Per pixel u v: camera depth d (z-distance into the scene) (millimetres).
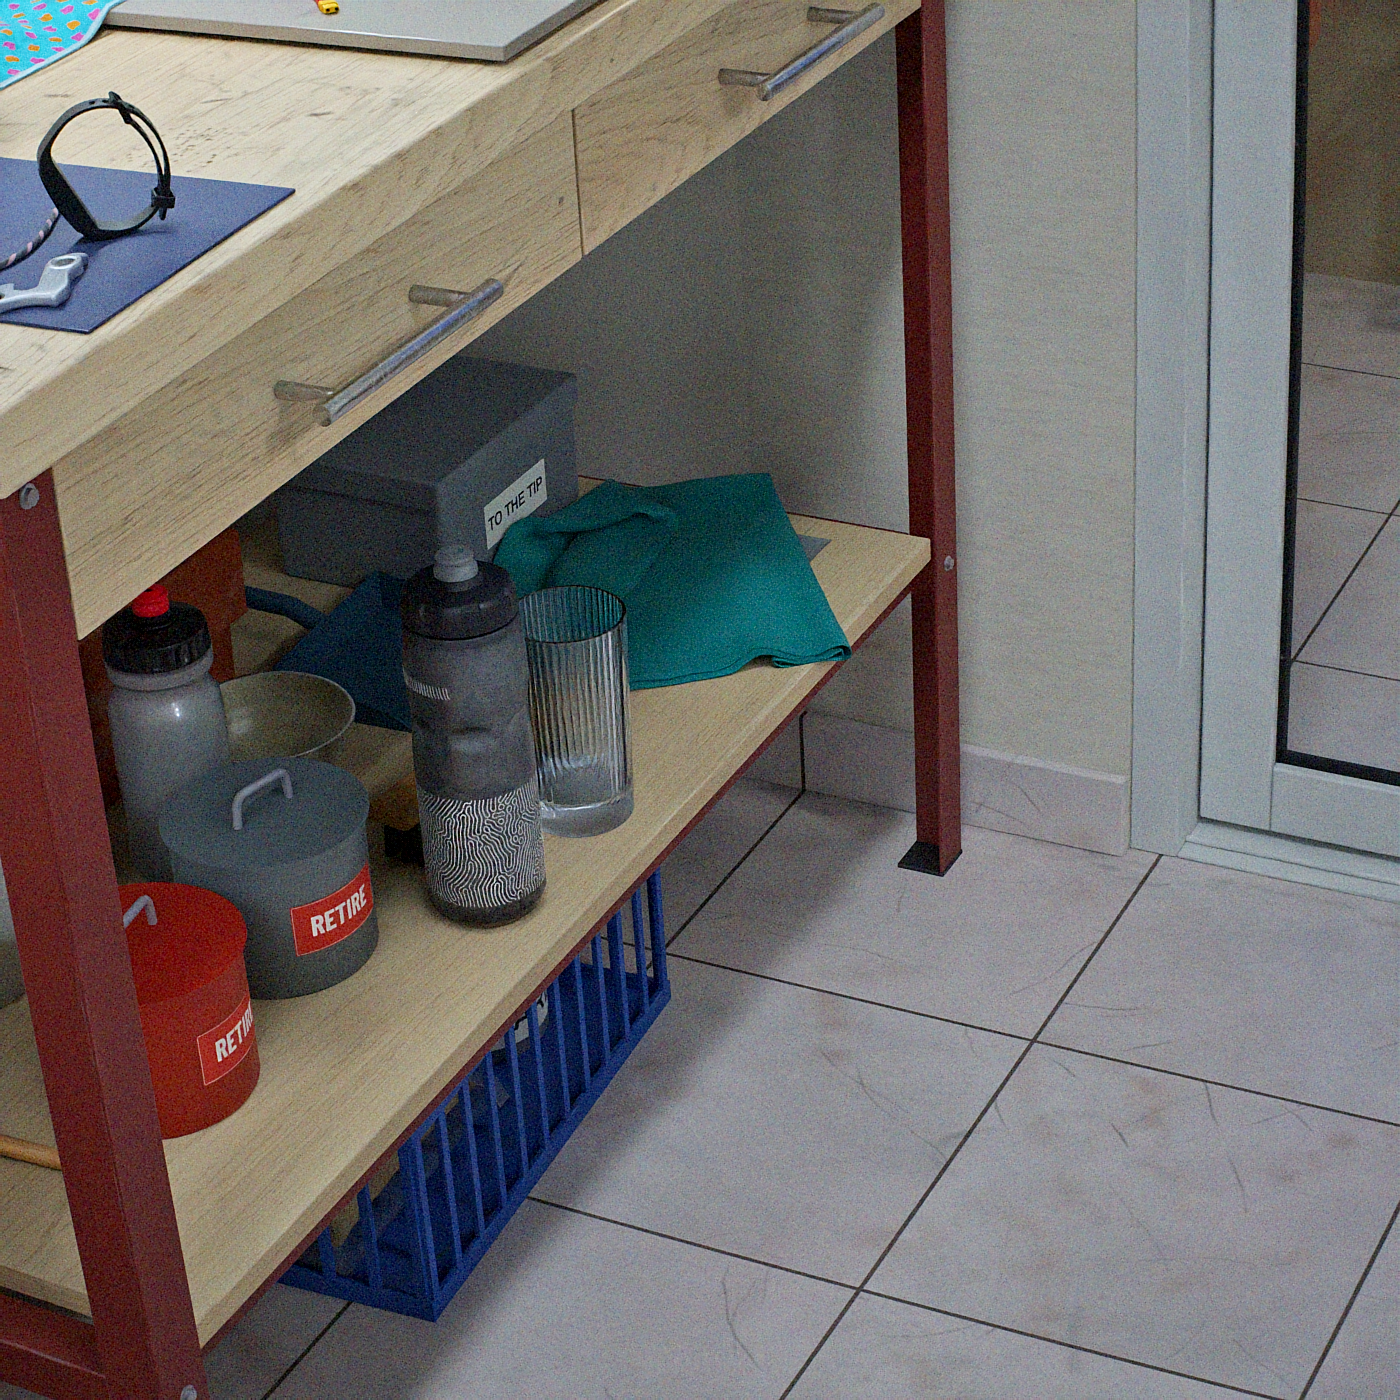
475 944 2025
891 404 2536
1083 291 2413
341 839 1954
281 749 2208
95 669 2143
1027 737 2624
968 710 2638
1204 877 2591
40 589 1478
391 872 2102
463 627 1927
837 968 2510
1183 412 2426
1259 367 2431
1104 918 2549
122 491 1521
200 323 1514
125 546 1532
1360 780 2567
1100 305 2412
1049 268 2417
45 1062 1607
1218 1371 2085
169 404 1543
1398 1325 2112
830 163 2460
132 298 1486
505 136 1735
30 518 1461
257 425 1614
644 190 1938
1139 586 2515
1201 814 2643
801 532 2486
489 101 1713
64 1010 1581
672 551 2433
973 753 2641
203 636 2021
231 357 1582
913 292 2415
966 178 2413
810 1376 2106
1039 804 2634
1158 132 2328
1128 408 2442
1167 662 2535
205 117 1704
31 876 1545
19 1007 1988
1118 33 2301
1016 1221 2233
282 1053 1935
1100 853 2630
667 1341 2144
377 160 1631
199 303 1510
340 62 1769
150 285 1498
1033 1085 2367
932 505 2453
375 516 2399
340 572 2440
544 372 2514
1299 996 2443
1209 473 2494
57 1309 2199
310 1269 2200
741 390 2594
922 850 2641
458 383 2505
